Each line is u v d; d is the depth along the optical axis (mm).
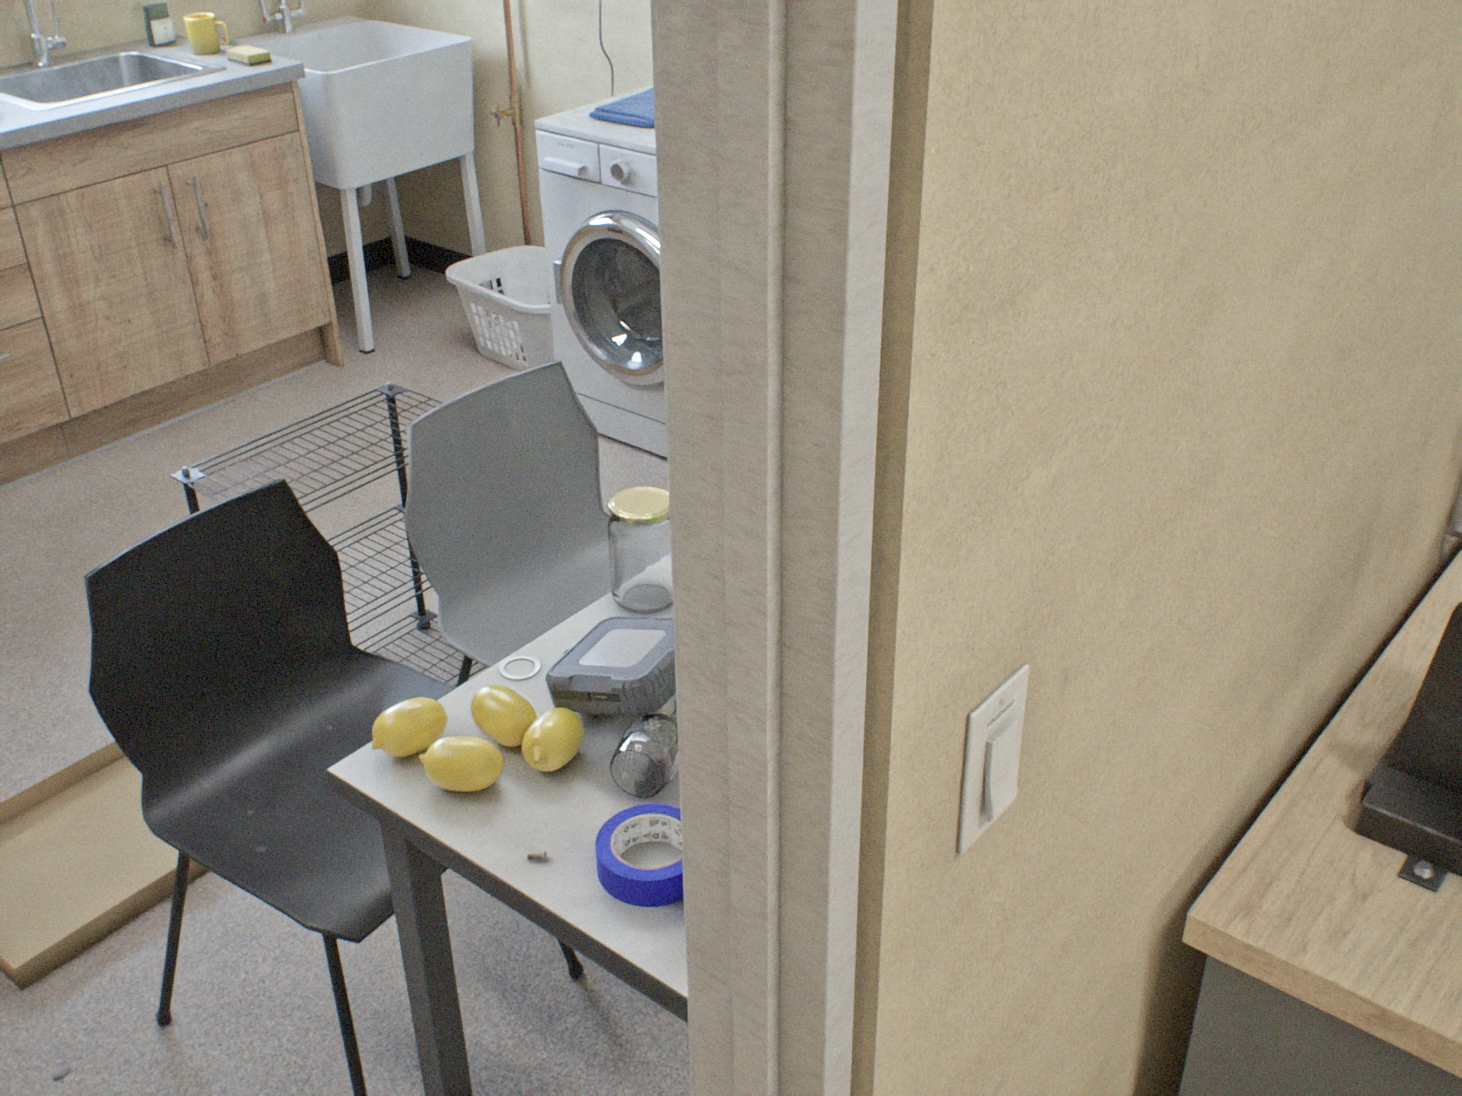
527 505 2540
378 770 1664
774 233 647
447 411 2371
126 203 3770
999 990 1115
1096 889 1230
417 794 1627
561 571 2555
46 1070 2225
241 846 1965
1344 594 1606
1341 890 1390
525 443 2504
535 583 2522
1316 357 1236
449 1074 1905
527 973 2363
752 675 773
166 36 4184
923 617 809
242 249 4072
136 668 2016
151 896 2503
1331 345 1259
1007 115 704
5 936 2459
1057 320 821
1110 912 1285
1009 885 1059
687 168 675
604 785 1631
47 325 3710
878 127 622
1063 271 807
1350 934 1343
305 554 2205
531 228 4758
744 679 779
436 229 5074
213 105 3871
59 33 4015
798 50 610
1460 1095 1284
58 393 3790
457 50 4408
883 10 598
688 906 935
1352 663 1758
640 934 1439
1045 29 706
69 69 4021
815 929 848
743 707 789
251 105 3957
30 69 3968
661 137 678
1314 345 1220
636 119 3589
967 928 1018
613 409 3927
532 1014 2291
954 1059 1083
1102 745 1124
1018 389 811
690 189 679
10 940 2451
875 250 651
